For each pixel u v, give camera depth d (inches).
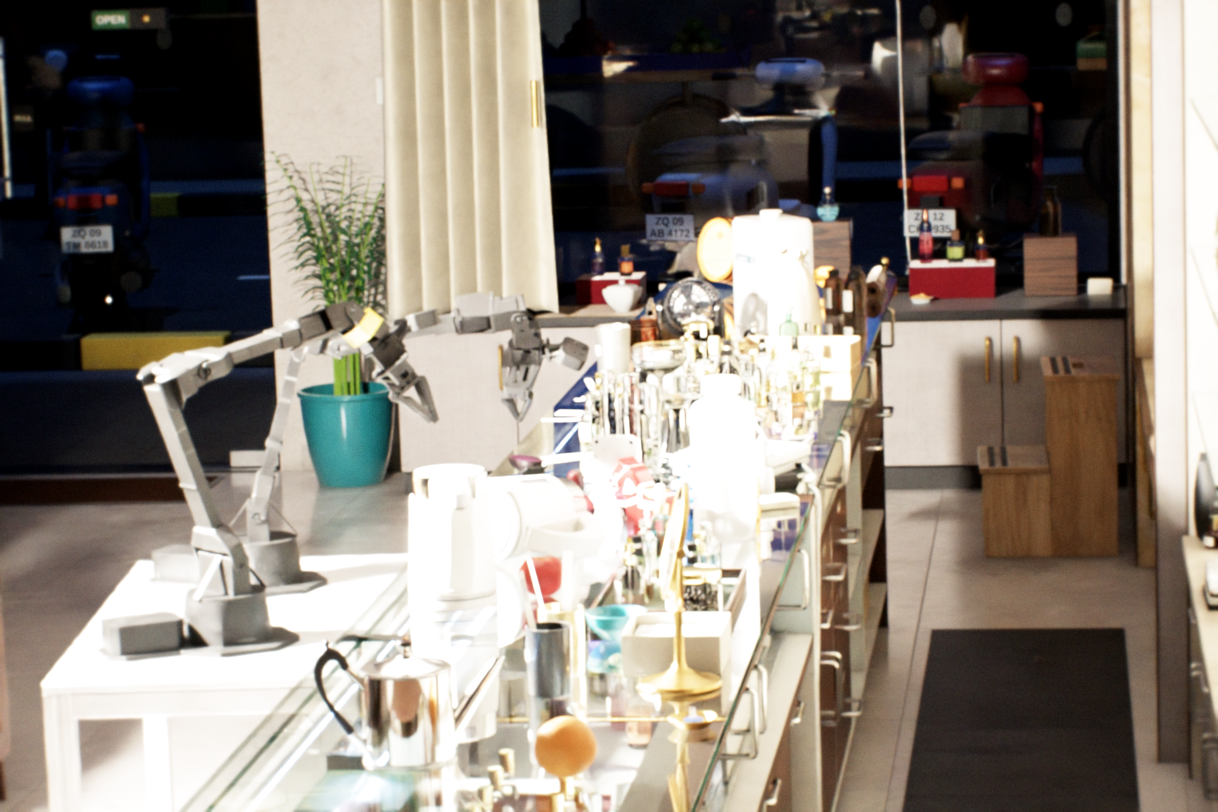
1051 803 275.72
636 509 206.98
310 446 433.15
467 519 187.62
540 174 415.25
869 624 323.22
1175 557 284.62
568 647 169.67
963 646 332.23
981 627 340.98
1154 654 326.89
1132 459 379.38
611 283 427.86
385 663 157.88
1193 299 276.01
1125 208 402.77
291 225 441.90
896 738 298.62
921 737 298.03
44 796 288.93
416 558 191.26
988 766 287.69
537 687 169.70
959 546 381.93
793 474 224.53
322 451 431.51
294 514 415.18
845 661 278.23
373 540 397.00
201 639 208.31
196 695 201.45
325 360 444.10
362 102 438.32
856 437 295.96
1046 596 354.37
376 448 431.91
